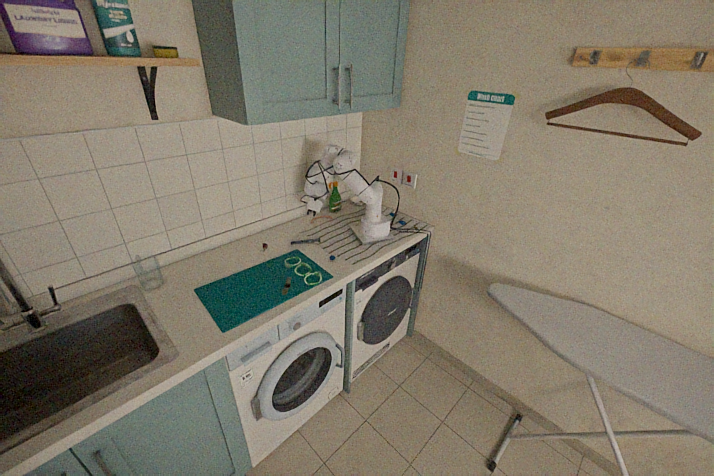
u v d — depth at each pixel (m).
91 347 1.148
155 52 0.983
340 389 1.855
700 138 0.980
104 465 0.845
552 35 1.152
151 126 1.172
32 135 0.969
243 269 1.384
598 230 1.252
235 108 1.161
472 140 1.488
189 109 1.252
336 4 1.207
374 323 1.734
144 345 1.268
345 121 1.843
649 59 0.989
